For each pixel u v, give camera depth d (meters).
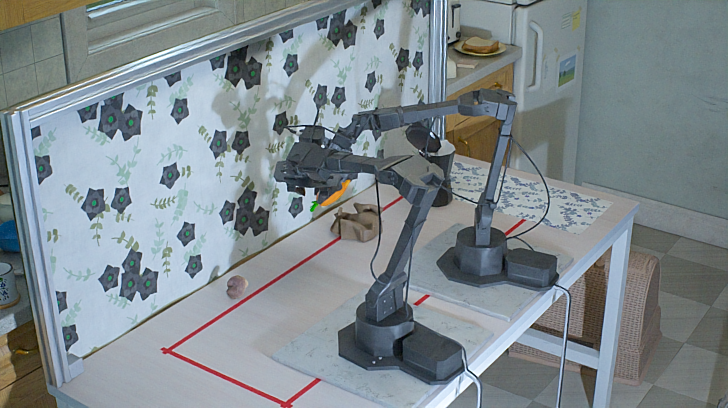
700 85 4.061
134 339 2.277
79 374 2.147
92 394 2.084
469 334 2.268
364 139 2.929
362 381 2.110
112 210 2.180
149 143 2.229
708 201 4.219
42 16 2.329
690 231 4.304
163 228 2.335
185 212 2.378
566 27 4.015
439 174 2.009
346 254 2.639
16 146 1.865
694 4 3.953
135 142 2.192
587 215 2.829
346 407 2.049
